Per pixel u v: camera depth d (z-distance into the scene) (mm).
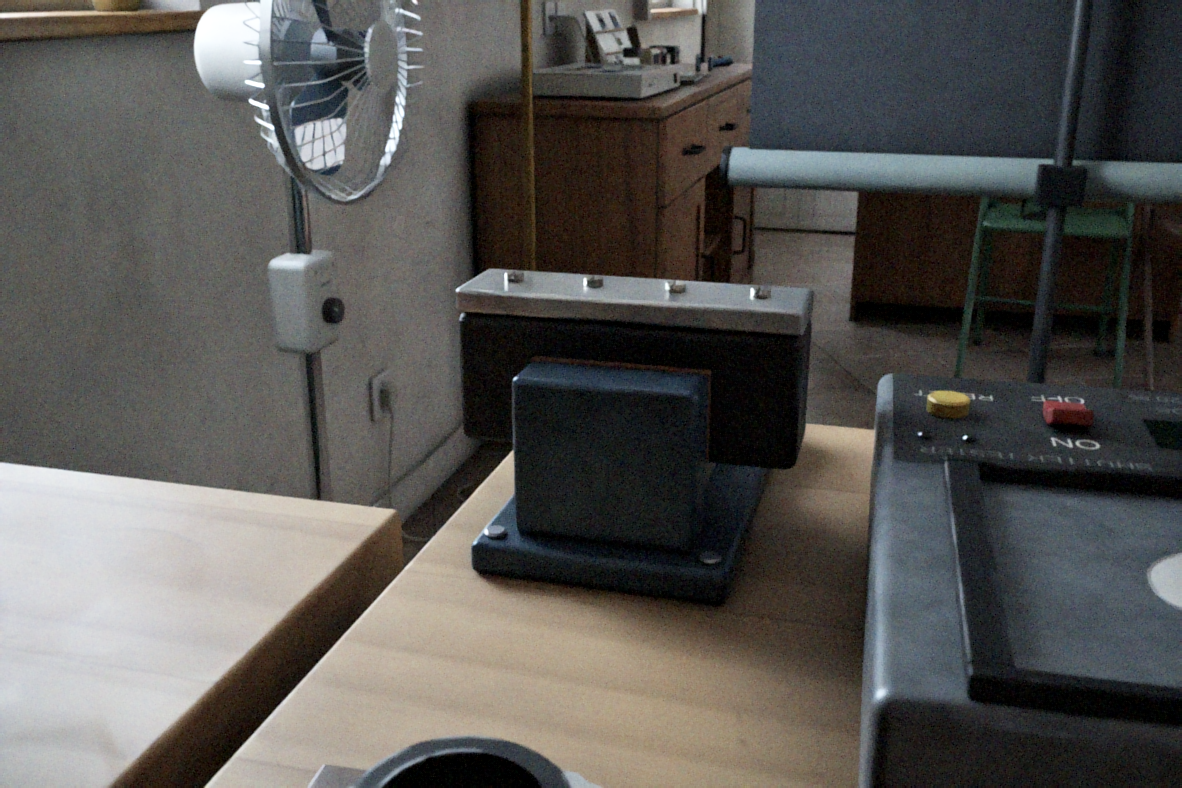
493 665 355
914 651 257
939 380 434
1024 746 236
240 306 1804
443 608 388
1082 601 278
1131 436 380
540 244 2680
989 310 4076
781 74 1962
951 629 266
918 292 3856
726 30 5209
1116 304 3705
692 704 336
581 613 385
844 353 3597
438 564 418
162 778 320
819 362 3510
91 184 1455
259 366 1872
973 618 259
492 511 460
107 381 1517
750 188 3926
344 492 2201
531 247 2401
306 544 433
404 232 2362
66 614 384
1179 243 3601
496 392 428
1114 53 1821
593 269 2665
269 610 387
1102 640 261
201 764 339
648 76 2645
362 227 2180
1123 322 3192
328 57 1347
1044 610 274
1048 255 1880
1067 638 262
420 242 2443
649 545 400
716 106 3103
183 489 480
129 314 1548
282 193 1895
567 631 374
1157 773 232
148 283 1581
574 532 406
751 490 450
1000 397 416
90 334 1477
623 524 400
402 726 326
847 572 412
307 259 1445
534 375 396
